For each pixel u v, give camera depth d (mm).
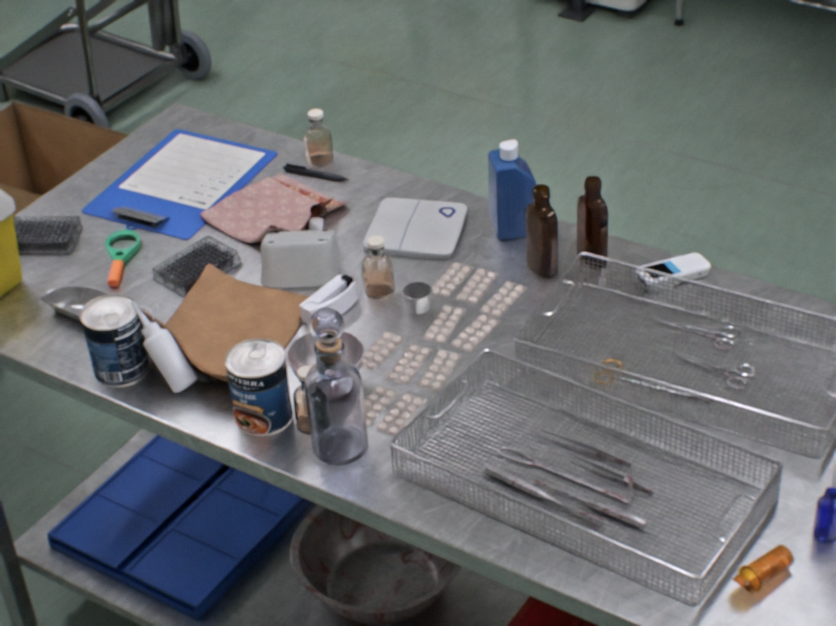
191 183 2871
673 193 4290
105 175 2916
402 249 2655
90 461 3567
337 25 5178
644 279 2509
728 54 4880
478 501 2189
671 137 4517
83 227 2784
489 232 2702
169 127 3041
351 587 2923
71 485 3508
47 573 3007
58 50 5002
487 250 2661
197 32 5194
